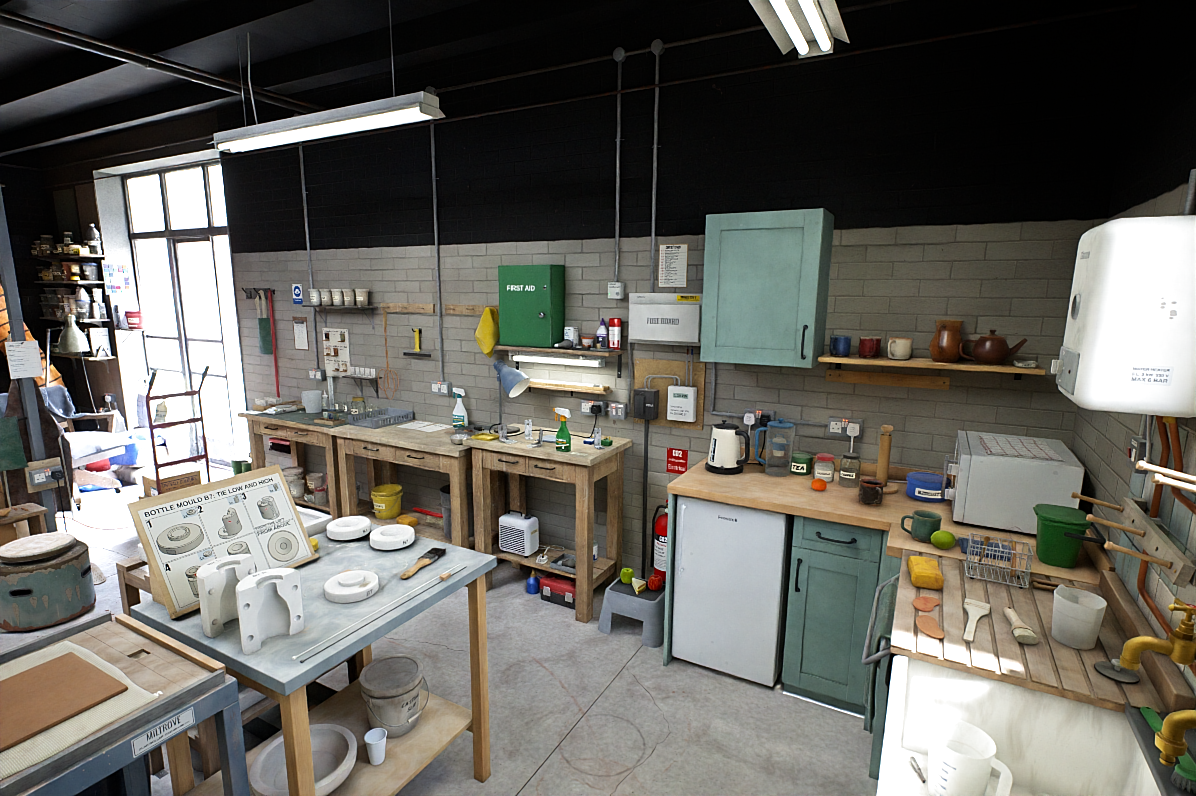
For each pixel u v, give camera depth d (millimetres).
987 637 1513
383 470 4355
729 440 2848
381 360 4334
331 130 2997
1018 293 2484
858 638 2444
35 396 3618
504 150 3559
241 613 1488
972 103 2457
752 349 2735
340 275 4397
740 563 2652
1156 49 1952
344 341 4463
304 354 4735
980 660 1418
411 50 3172
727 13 2849
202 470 5952
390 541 2094
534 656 2962
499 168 3595
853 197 2718
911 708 1494
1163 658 1345
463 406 3945
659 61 3022
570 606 3397
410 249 4034
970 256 2543
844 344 2688
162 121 5089
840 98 2680
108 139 5595
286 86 3727
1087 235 1449
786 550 2621
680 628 2850
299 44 3468
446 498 3740
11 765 1142
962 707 1437
